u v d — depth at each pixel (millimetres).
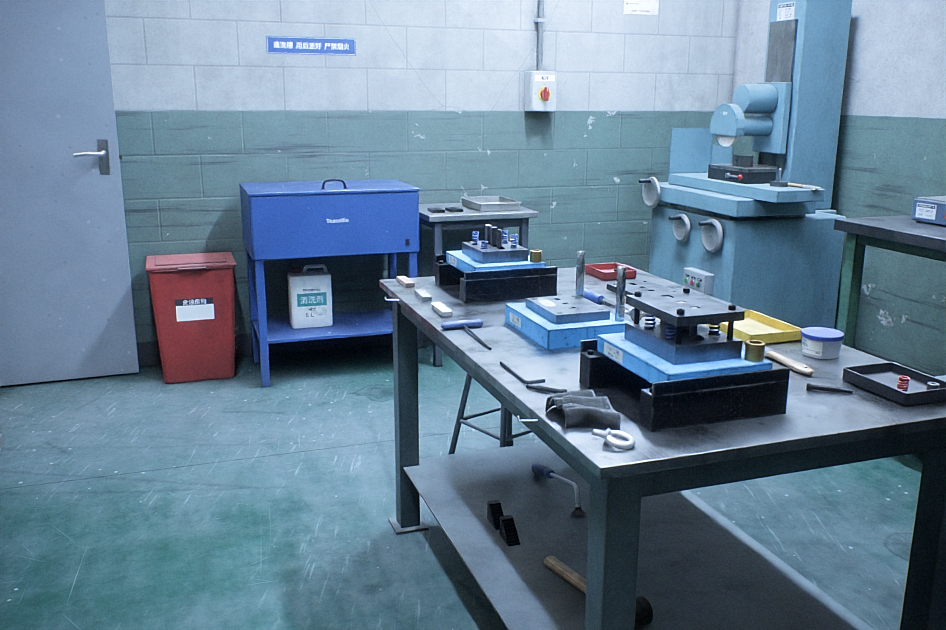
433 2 4305
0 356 3888
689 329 1548
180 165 4089
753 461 1415
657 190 4242
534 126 4632
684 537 2210
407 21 4285
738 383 1441
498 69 4494
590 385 1608
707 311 1465
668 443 1360
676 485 1374
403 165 4445
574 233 4857
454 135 4497
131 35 3895
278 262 4347
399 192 3939
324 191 3821
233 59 4060
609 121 4771
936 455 1584
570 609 1897
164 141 4042
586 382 1615
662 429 1411
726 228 3842
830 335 1799
